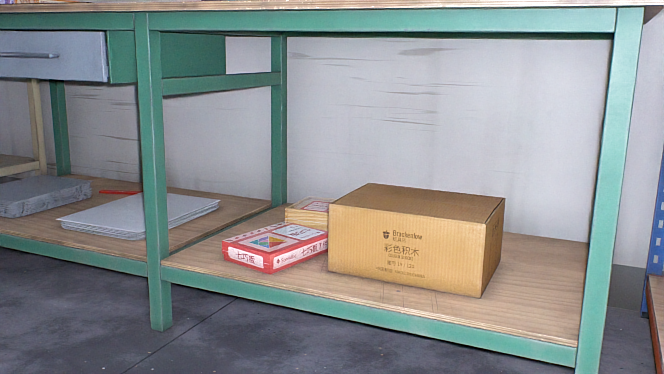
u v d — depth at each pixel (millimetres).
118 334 1516
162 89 1432
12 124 2608
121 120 2351
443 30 1095
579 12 998
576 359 1113
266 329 1557
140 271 1521
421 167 1885
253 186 2158
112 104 2354
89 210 1831
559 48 1656
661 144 1599
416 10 1108
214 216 1883
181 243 1626
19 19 1523
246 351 1443
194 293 1776
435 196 1483
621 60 986
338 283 1364
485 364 1402
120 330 1537
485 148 1792
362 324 1595
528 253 1589
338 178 2012
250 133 2119
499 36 1646
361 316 1282
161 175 1461
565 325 1174
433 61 1805
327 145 2005
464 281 1299
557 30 1017
